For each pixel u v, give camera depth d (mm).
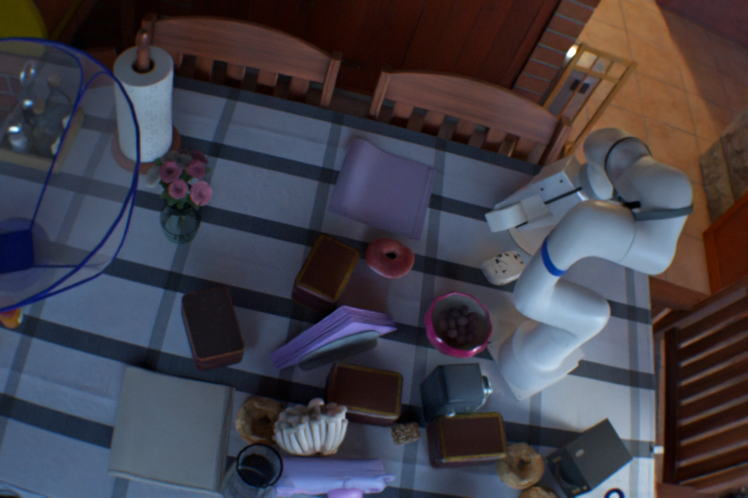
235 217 1341
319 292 1232
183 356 1176
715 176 2803
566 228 961
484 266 1402
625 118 2984
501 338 1341
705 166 2921
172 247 1275
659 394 2289
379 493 1136
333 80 1506
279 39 1467
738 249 2461
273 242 1334
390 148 1521
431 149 1547
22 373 1077
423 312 1336
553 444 1256
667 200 919
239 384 1176
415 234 1418
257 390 1179
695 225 2760
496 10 2174
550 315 1091
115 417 1088
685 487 1428
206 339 1133
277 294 1281
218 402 1147
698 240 2720
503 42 2291
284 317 1261
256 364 1202
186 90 1471
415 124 2635
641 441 1302
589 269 1488
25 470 994
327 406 1109
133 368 1124
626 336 1422
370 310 1311
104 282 1205
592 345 1390
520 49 2306
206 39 1469
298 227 1364
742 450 1362
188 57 2511
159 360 1160
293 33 2372
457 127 1607
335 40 2382
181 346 1184
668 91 3195
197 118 1439
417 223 1433
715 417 1490
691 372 1635
